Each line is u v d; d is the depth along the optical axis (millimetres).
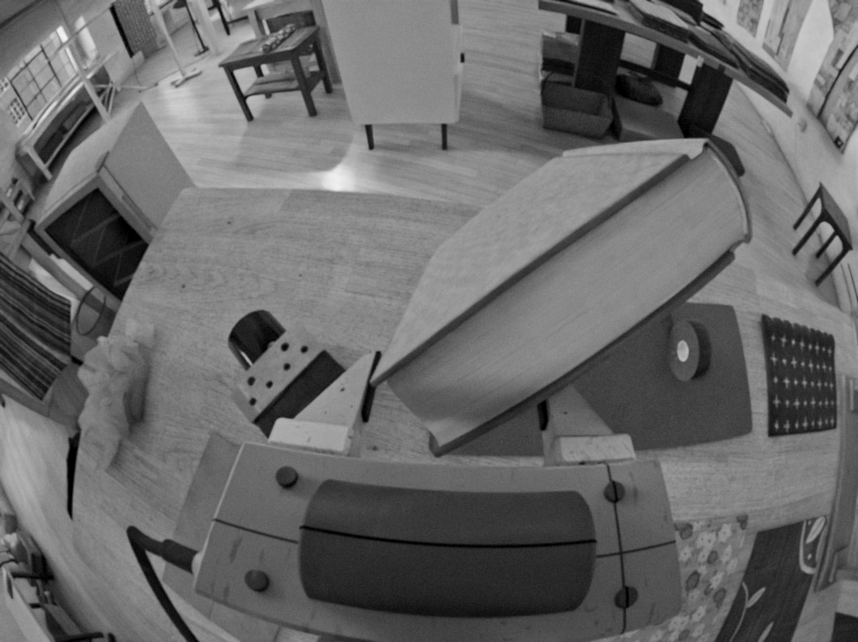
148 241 1104
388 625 62
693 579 331
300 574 64
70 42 1030
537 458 448
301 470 94
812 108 1067
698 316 500
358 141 1894
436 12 1106
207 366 537
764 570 283
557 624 59
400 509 73
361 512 72
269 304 574
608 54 1509
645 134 1666
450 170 1739
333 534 68
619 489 83
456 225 606
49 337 695
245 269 608
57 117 2686
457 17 1590
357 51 1303
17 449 1241
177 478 462
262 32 1835
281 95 2232
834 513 253
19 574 538
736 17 1666
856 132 630
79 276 1761
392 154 1821
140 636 823
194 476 460
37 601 606
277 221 646
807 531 276
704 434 424
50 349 685
